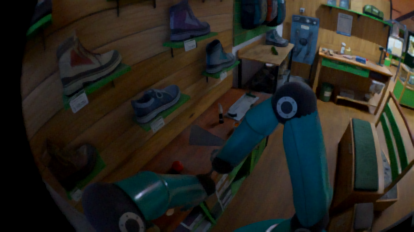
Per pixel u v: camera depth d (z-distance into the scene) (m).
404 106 2.381
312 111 0.287
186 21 0.716
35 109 0.130
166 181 0.203
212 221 0.905
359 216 0.611
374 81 2.065
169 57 0.803
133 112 0.648
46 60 0.184
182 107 0.989
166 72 0.808
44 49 0.160
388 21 1.769
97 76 0.365
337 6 2.175
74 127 0.337
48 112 0.205
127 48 0.554
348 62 2.224
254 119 0.337
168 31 0.746
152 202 0.143
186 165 0.791
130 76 0.602
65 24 0.236
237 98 1.406
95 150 0.392
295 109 0.278
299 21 2.753
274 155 1.784
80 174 0.264
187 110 1.042
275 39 1.884
